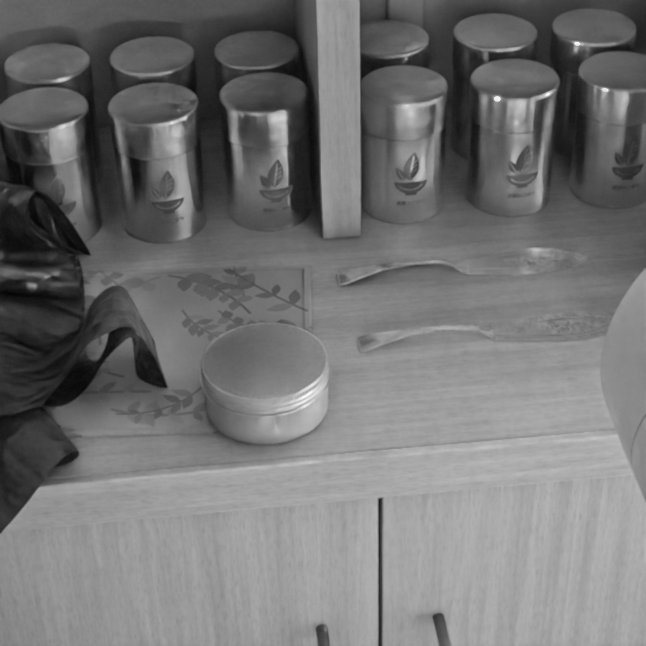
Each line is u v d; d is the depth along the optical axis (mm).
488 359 1008
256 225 1141
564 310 1052
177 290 1080
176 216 1122
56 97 1106
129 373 1002
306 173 1135
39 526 934
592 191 1157
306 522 979
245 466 926
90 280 1093
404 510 983
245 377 935
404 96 1095
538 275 1088
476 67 1172
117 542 972
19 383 968
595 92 1109
